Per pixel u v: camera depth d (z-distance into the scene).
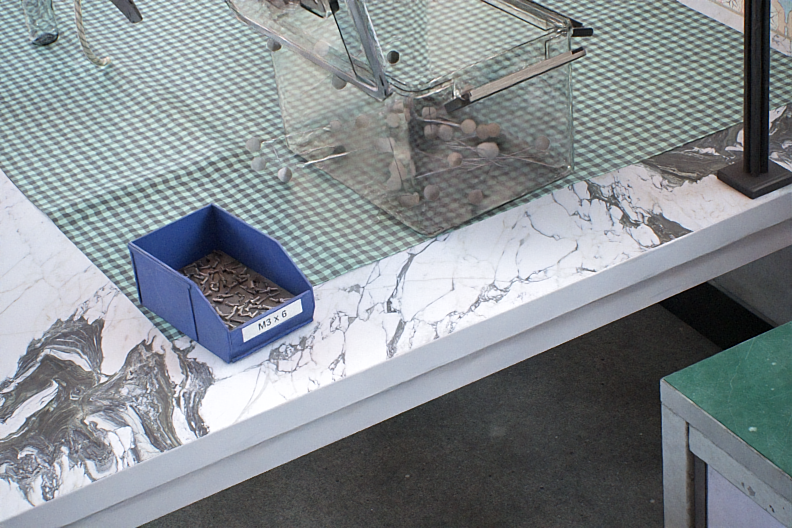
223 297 1.883
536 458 2.889
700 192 2.015
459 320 1.850
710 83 2.225
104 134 2.262
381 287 1.915
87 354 1.861
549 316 1.894
